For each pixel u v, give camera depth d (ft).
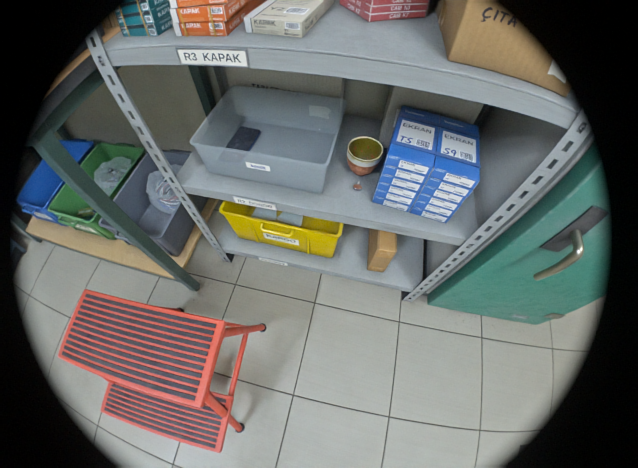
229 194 2.166
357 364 2.992
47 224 3.464
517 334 3.108
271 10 1.132
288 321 3.241
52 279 3.474
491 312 2.763
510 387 2.797
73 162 1.431
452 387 2.838
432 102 1.921
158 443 2.533
